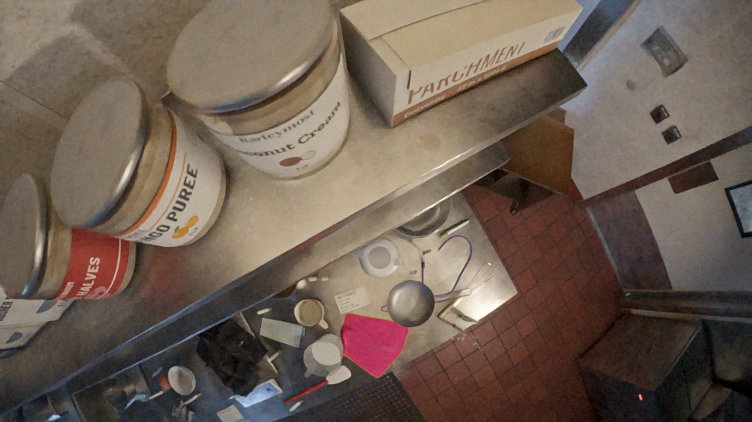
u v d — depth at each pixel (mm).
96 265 247
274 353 1112
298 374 1093
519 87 368
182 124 254
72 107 249
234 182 349
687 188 1051
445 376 1906
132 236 226
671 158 1037
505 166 1418
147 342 643
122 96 184
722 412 766
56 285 192
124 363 627
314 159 313
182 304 320
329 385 1083
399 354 1103
